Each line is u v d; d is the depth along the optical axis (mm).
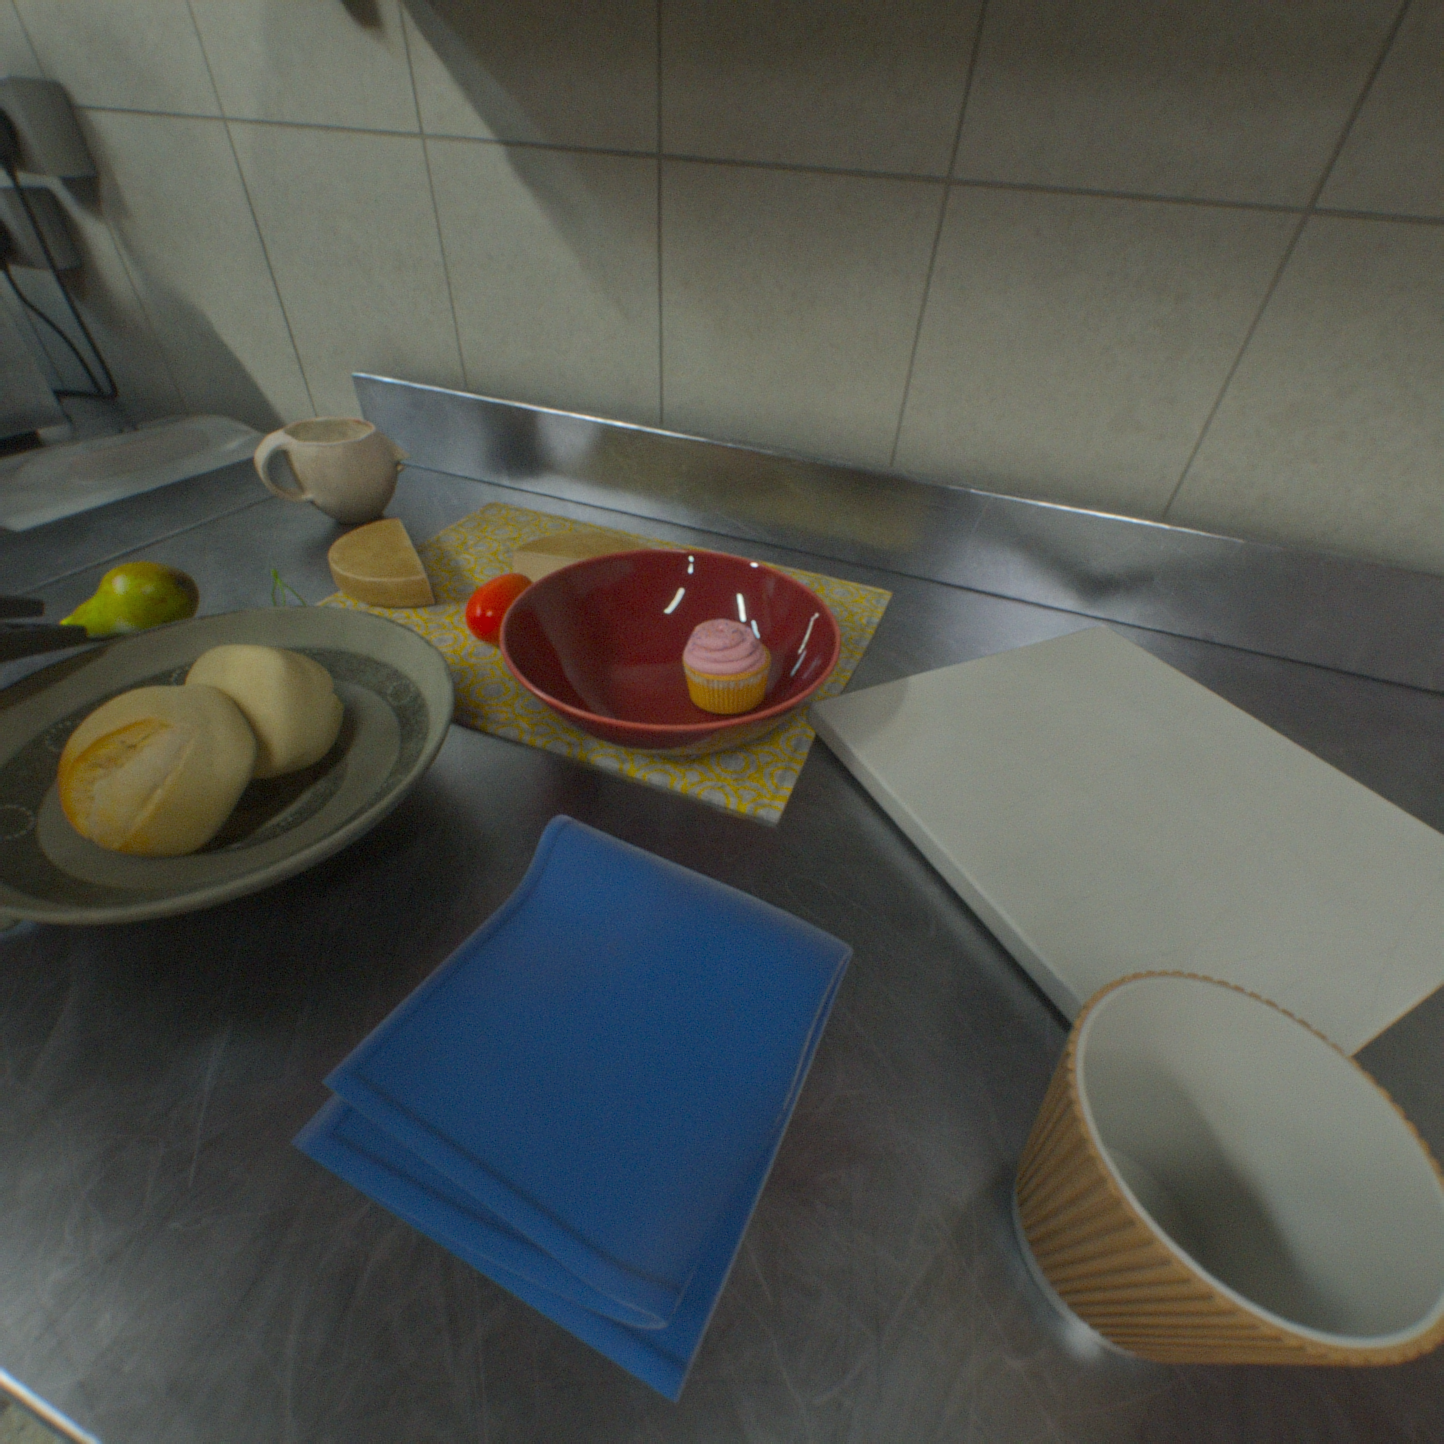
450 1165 273
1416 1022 358
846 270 608
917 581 704
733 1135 281
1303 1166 237
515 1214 262
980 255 568
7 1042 308
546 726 489
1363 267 494
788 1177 286
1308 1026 233
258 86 695
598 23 569
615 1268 247
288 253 792
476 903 378
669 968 330
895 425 667
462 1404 229
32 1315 239
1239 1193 258
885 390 653
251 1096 297
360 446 671
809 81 543
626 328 705
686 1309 249
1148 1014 253
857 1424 231
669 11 549
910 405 652
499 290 729
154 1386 228
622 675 522
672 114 587
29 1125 283
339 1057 311
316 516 734
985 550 668
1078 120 503
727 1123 286
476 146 656
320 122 694
